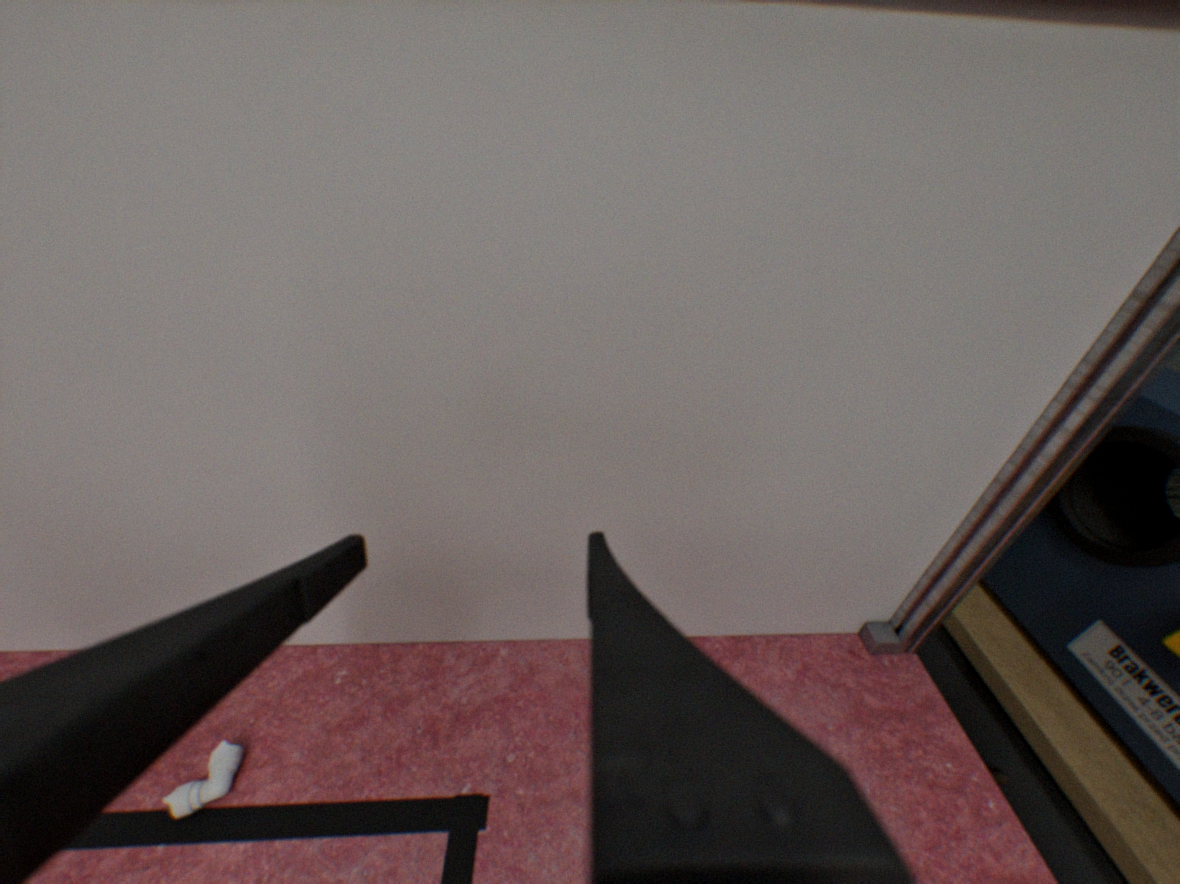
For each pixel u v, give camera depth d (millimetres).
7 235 270
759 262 300
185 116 241
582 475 403
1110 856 454
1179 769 449
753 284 309
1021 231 297
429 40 228
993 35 237
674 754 56
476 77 237
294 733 467
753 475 413
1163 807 464
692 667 73
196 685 82
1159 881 418
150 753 74
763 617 553
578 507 427
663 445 388
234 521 416
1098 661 517
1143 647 477
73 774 63
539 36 229
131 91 234
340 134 249
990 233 297
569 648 552
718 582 506
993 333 340
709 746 57
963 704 635
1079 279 318
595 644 81
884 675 543
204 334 311
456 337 321
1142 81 252
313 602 115
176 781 431
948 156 269
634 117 250
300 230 276
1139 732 481
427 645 547
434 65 233
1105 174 279
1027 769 547
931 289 317
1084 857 487
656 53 235
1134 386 339
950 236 297
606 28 228
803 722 497
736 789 51
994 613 638
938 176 275
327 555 124
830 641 574
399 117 245
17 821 57
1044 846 528
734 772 53
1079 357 356
